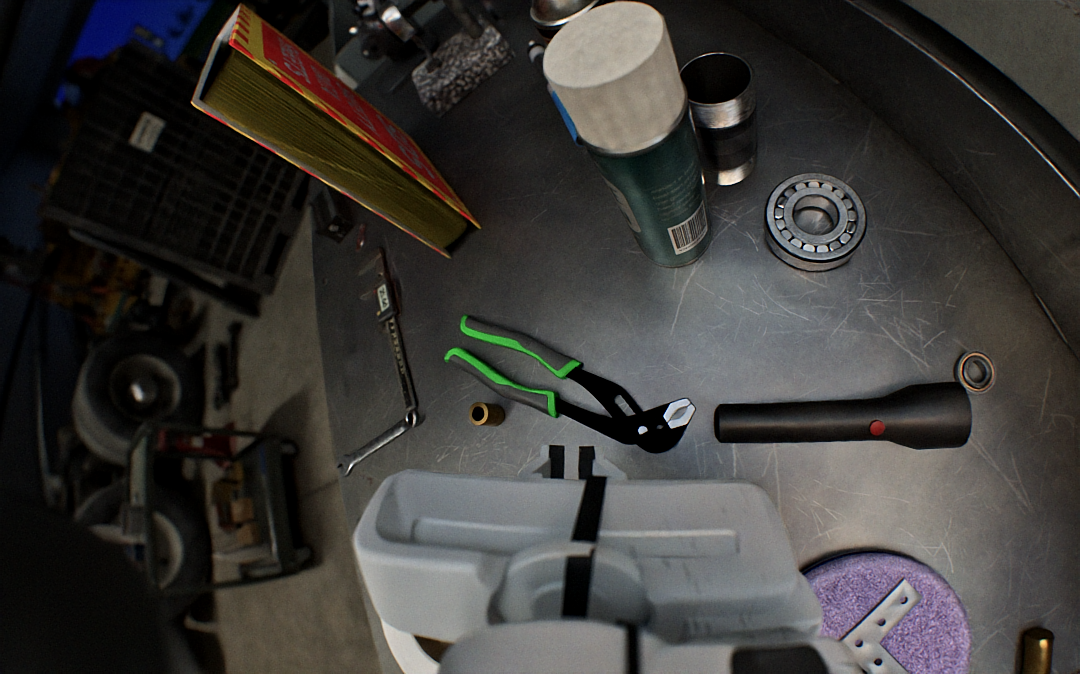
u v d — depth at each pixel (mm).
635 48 147
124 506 1184
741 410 246
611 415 313
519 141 459
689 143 197
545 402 342
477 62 501
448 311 450
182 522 2358
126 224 1833
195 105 220
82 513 1801
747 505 157
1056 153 119
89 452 2478
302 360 2223
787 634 103
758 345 270
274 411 2279
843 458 218
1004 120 128
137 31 4924
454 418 408
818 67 277
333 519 1756
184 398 2861
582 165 400
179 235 2106
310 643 1652
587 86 156
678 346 305
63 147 2757
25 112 7637
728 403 273
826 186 248
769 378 260
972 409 172
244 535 1762
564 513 169
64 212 1513
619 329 336
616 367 329
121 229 1789
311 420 2032
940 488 174
